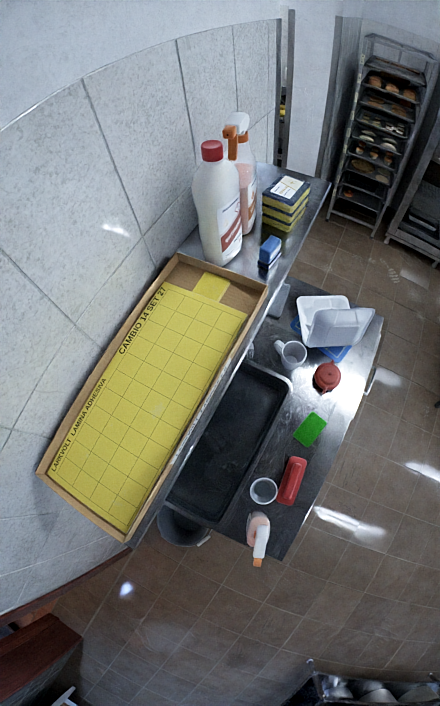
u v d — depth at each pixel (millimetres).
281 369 1046
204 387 495
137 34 230
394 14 828
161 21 237
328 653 1173
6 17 92
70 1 126
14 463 408
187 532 1575
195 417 458
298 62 1116
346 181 2064
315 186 685
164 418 480
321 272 2254
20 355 356
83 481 446
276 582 1450
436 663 913
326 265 2278
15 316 324
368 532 1510
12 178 231
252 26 380
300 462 884
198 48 327
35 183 261
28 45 139
